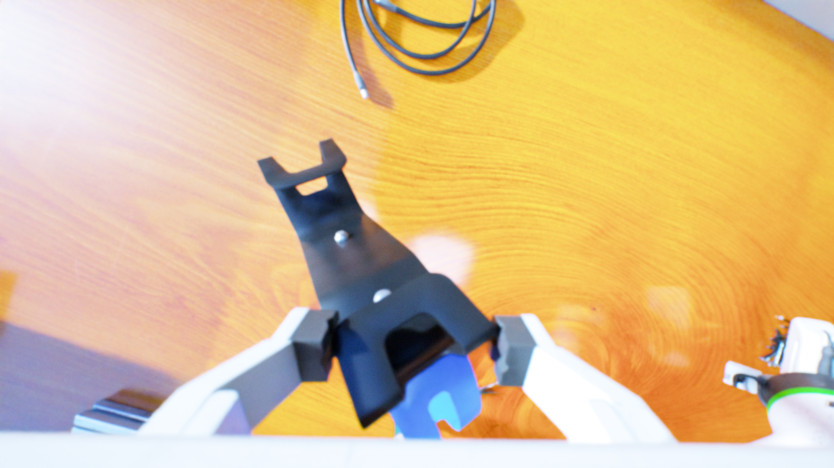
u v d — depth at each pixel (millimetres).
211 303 448
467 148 437
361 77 401
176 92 400
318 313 84
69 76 388
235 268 442
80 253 424
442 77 420
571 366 68
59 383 451
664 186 467
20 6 373
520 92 430
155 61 392
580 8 417
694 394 532
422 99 422
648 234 478
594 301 490
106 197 415
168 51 392
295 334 75
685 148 460
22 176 403
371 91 416
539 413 517
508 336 78
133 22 384
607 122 445
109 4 379
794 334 419
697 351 518
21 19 375
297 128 417
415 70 409
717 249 490
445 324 83
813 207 490
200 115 406
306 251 153
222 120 409
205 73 399
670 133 454
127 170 411
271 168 148
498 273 471
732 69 445
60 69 387
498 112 432
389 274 116
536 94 432
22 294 427
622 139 451
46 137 398
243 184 424
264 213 432
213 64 398
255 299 451
